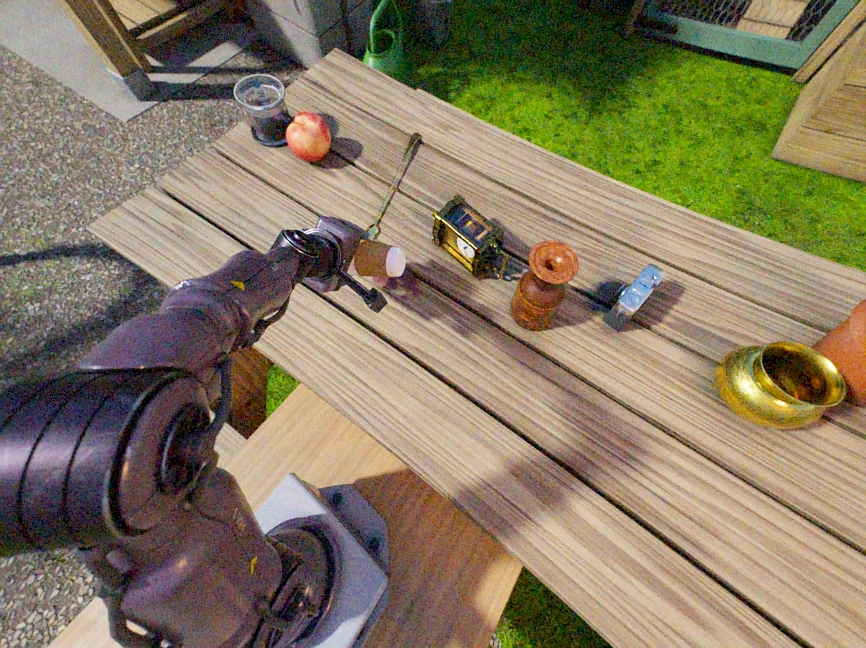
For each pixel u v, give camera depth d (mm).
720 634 526
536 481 591
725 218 1810
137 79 2048
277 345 687
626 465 606
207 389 246
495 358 680
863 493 605
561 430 626
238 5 2364
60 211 1765
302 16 2031
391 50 1942
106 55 1938
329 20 2079
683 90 2212
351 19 2197
